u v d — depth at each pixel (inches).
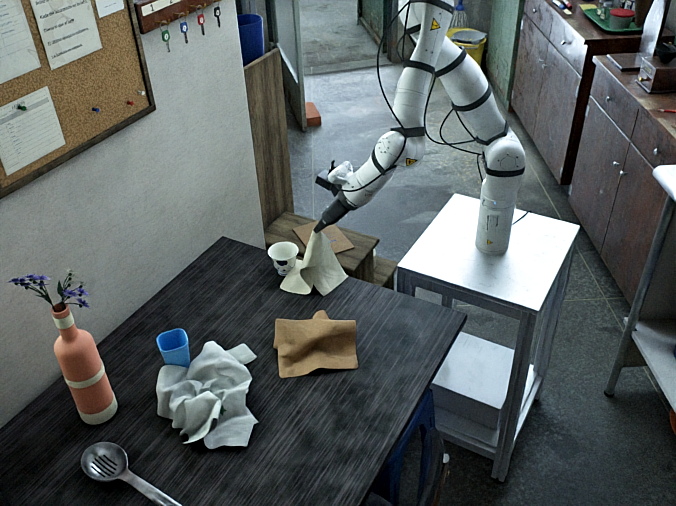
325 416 53.97
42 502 48.43
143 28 58.43
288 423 53.52
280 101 87.67
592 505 77.35
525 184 136.06
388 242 121.19
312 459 50.66
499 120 63.28
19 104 49.55
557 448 83.89
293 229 92.23
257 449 51.58
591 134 112.52
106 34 55.11
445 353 59.39
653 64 94.35
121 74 57.75
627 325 82.68
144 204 65.53
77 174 56.92
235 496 48.30
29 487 49.50
